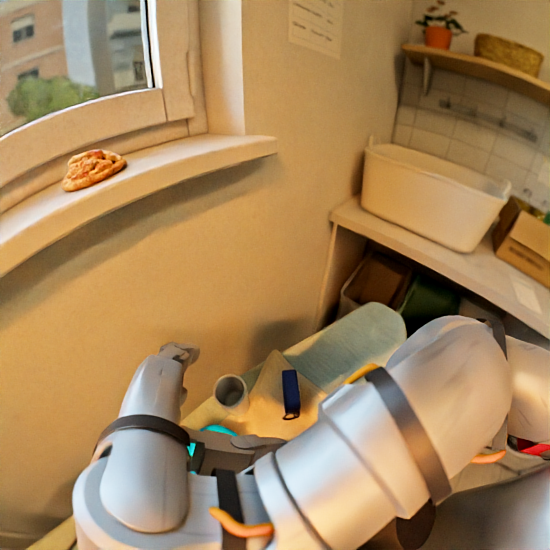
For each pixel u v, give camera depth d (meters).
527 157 0.552
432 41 0.496
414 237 0.638
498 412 0.064
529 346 0.088
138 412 0.095
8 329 0.149
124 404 0.098
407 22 0.562
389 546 0.091
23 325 0.169
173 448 0.080
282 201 0.516
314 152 0.524
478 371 0.073
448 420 0.063
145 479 0.053
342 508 0.051
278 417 0.291
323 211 0.711
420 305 1.180
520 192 0.639
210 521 0.052
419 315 1.211
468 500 0.126
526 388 0.074
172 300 0.381
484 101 0.577
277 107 0.366
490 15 0.338
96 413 0.309
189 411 0.591
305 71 0.366
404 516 0.050
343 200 0.804
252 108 0.327
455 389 0.069
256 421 0.286
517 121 0.516
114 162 0.202
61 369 0.231
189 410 0.589
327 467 0.063
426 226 0.612
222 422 0.281
